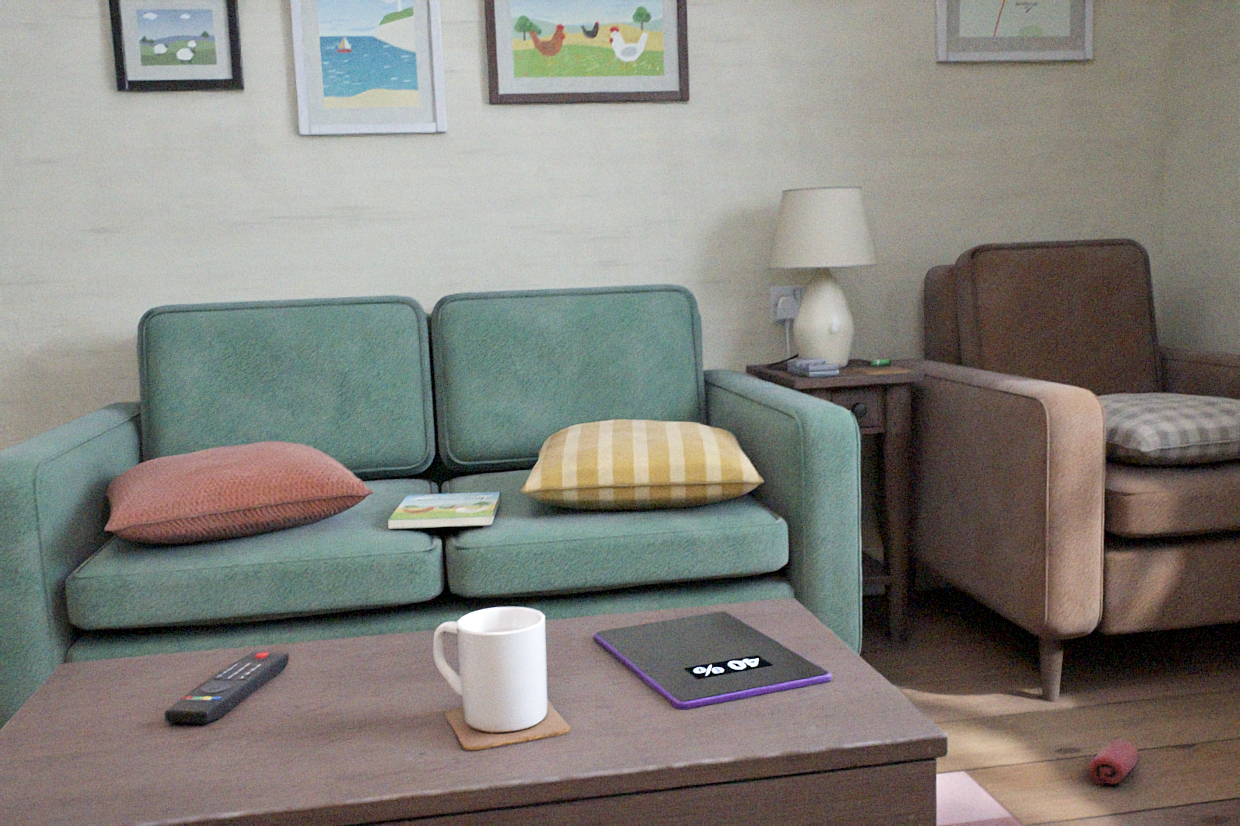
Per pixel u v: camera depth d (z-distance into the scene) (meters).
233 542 1.858
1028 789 1.834
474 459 2.396
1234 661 2.351
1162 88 2.870
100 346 2.531
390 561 1.826
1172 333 2.911
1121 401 2.289
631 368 2.430
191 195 2.522
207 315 2.318
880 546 2.903
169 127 2.497
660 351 2.454
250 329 2.312
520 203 2.643
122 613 1.767
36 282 2.493
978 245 2.620
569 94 2.611
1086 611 2.090
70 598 1.764
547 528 1.902
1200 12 2.734
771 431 2.049
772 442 2.044
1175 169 2.860
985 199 2.830
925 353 2.789
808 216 2.505
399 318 2.378
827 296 2.571
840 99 2.737
